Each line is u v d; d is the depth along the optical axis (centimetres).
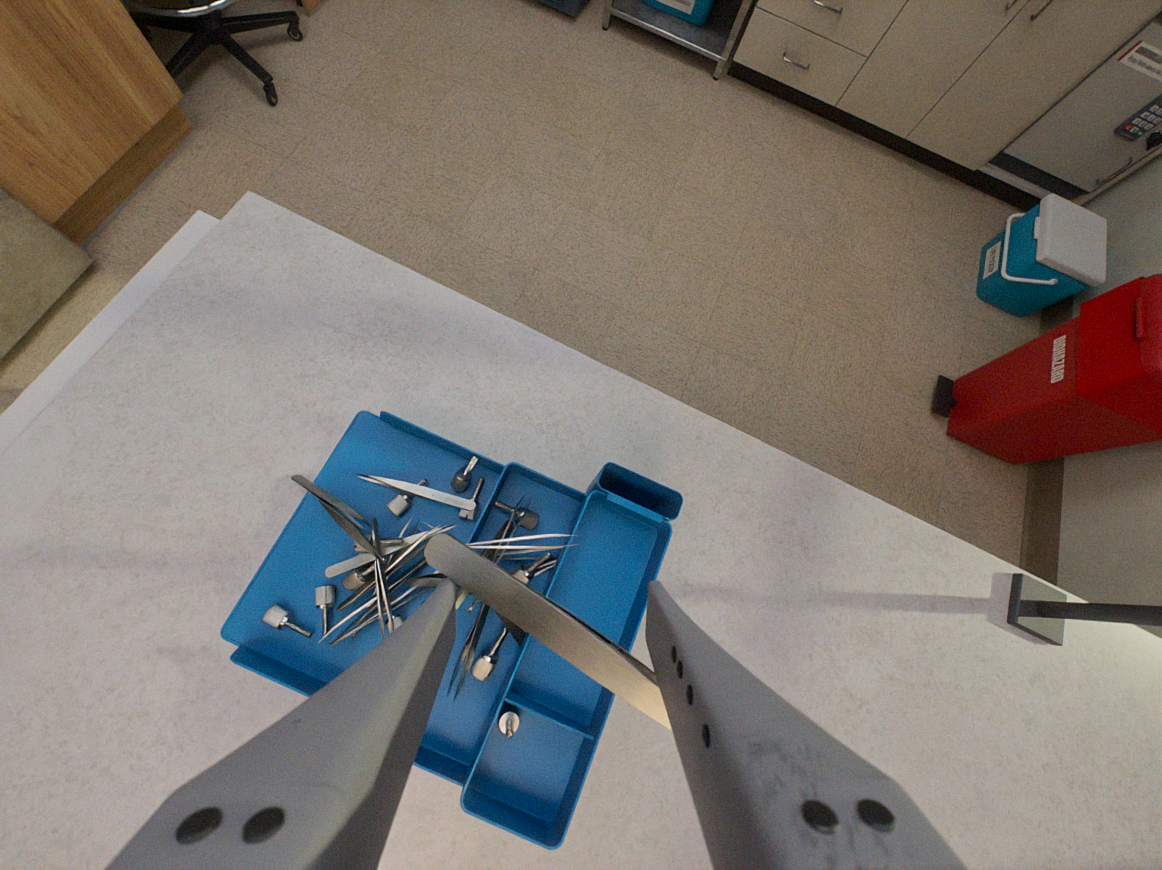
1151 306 109.6
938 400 158.5
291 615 41.9
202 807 6.0
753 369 157.4
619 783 42.9
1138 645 54.0
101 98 121.8
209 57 164.6
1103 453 141.2
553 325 152.0
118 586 42.0
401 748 8.7
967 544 54.8
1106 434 128.2
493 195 163.7
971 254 187.1
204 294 51.1
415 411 50.5
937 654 50.5
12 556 41.6
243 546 44.4
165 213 145.0
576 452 51.6
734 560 50.4
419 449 48.8
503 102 176.8
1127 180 172.3
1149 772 49.8
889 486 151.5
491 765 35.1
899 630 50.7
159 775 38.5
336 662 42.2
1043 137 170.1
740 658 47.6
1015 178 186.4
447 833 40.1
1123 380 109.4
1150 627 114.1
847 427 155.8
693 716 9.1
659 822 42.4
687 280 164.3
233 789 6.3
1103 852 46.8
